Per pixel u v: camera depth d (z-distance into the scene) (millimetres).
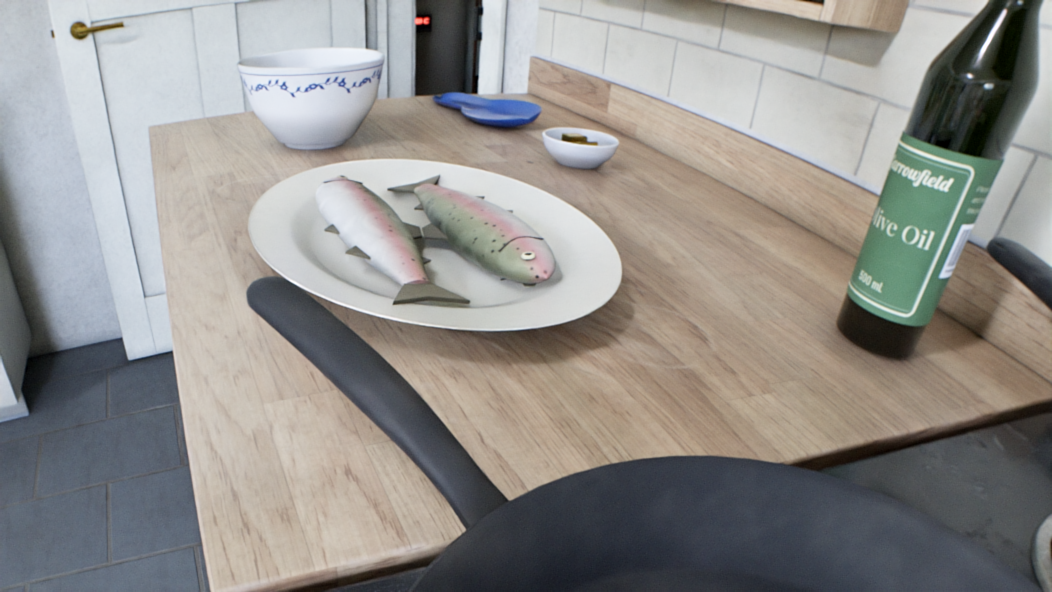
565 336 426
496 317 397
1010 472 341
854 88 502
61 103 1728
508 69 1082
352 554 295
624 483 255
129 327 2091
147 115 1693
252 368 402
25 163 1808
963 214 341
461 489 250
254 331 434
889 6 429
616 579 272
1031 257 316
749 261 527
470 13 3098
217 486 327
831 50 510
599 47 824
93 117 1637
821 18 434
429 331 430
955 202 337
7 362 1832
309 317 292
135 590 1489
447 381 388
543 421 361
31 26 1560
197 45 1602
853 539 251
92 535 1611
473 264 487
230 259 519
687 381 390
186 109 1718
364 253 459
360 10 1663
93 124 1650
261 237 488
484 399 375
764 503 259
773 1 469
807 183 578
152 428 1909
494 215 473
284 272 439
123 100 1643
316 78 656
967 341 448
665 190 654
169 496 1704
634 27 746
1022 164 394
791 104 573
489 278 470
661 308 457
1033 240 402
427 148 746
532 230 458
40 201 1900
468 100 909
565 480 247
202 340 428
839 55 504
